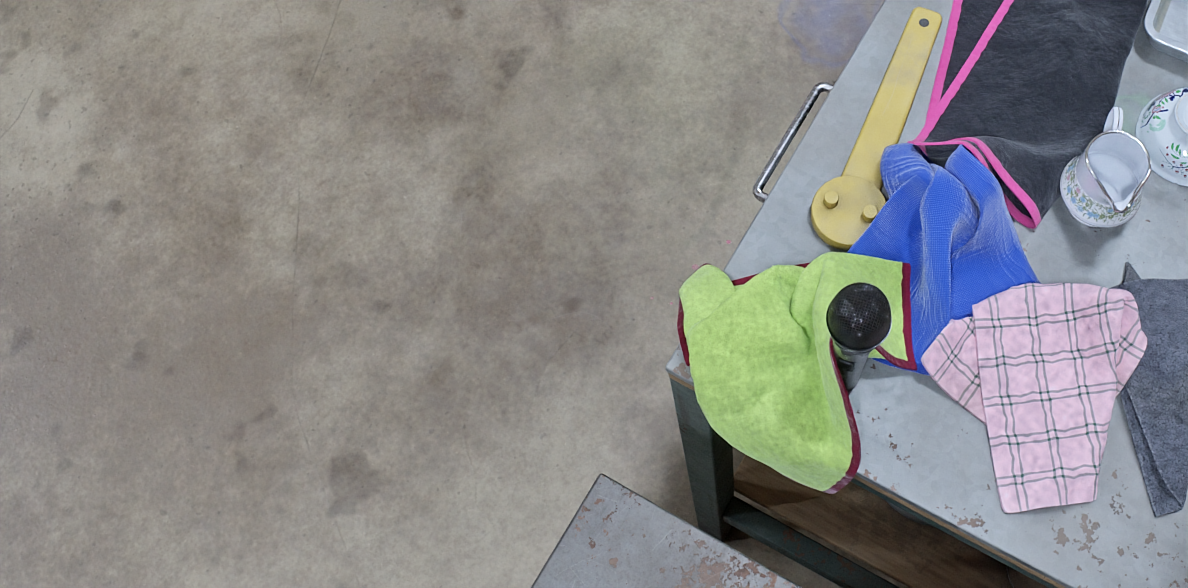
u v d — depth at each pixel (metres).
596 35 2.122
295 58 2.110
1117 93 1.130
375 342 1.877
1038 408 1.000
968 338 1.025
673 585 0.894
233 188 1.999
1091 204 1.039
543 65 2.096
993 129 1.124
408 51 2.113
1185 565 0.951
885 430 1.005
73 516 1.757
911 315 1.044
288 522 1.754
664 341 1.874
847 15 2.134
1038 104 1.134
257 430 1.816
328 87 2.083
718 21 2.132
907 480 0.986
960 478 0.986
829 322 0.886
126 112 2.067
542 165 2.011
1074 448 0.981
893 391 1.019
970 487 0.982
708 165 2.007
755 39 2.114
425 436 1.811
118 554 1.732
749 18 2.134
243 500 1.768
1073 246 1.075
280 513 1.760
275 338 1.881
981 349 1.020
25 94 2.087
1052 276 1.063
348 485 1.778
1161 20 1.175
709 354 1.001
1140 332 0.994
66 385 1.848
